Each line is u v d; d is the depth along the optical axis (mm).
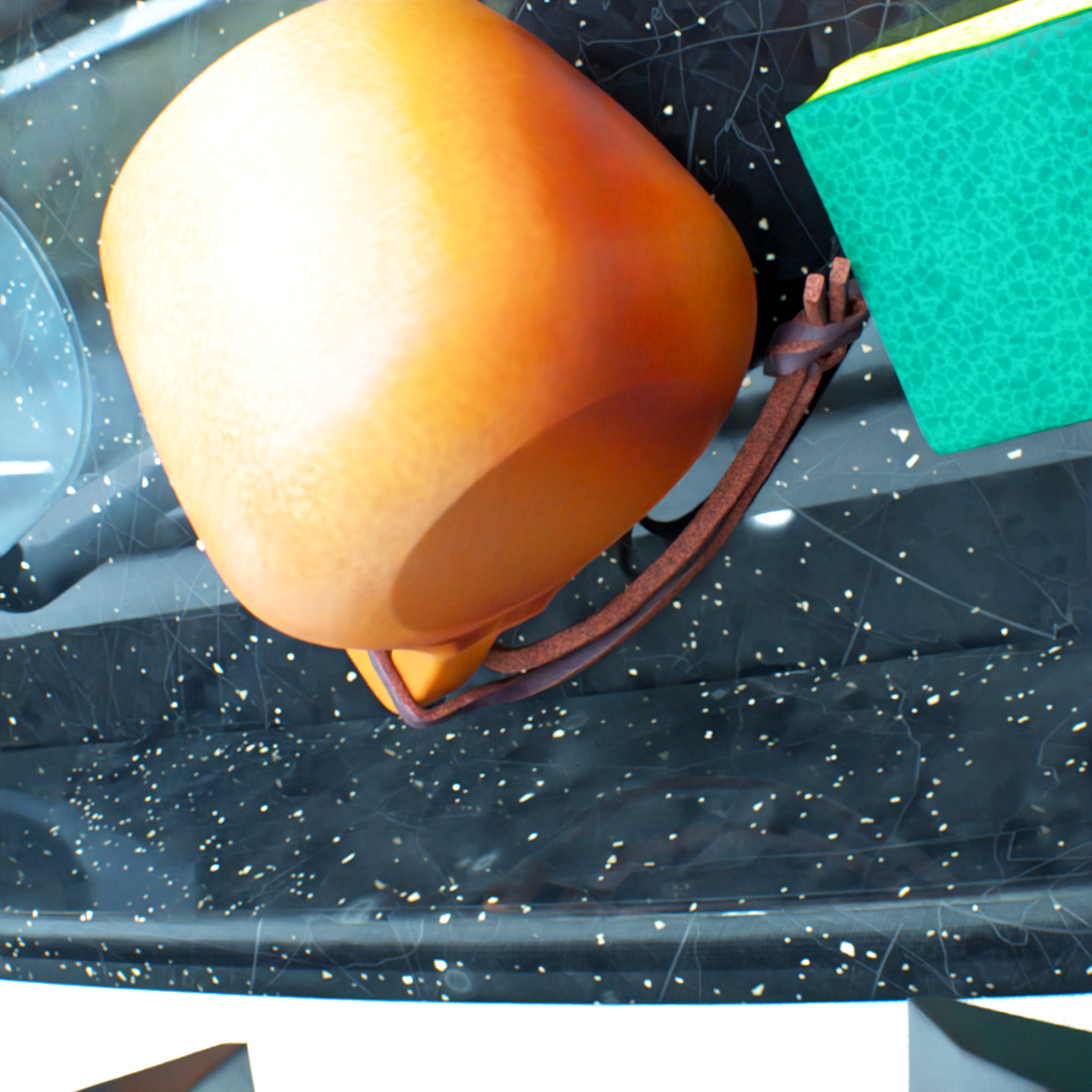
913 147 251
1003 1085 74
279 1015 308
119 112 343
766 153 288
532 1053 271
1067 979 244
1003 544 300
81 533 403
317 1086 283
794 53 278
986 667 302
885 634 319
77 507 400
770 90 283
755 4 278
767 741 309
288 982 325
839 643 324
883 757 289
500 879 301
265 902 324
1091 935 239
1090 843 245
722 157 292
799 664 330
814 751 300
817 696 317
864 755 292
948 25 266
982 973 250
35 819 403
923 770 281
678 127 293
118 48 336
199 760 399
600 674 352
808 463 310
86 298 369
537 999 295
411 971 306
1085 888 237
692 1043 258
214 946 330
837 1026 249
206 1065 88
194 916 330
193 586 394
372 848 329
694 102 290
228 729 410
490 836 316
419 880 311
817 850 272
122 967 349
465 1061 275
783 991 269
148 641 409
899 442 301
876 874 260
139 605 405
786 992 269
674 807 301
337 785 360
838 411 303
